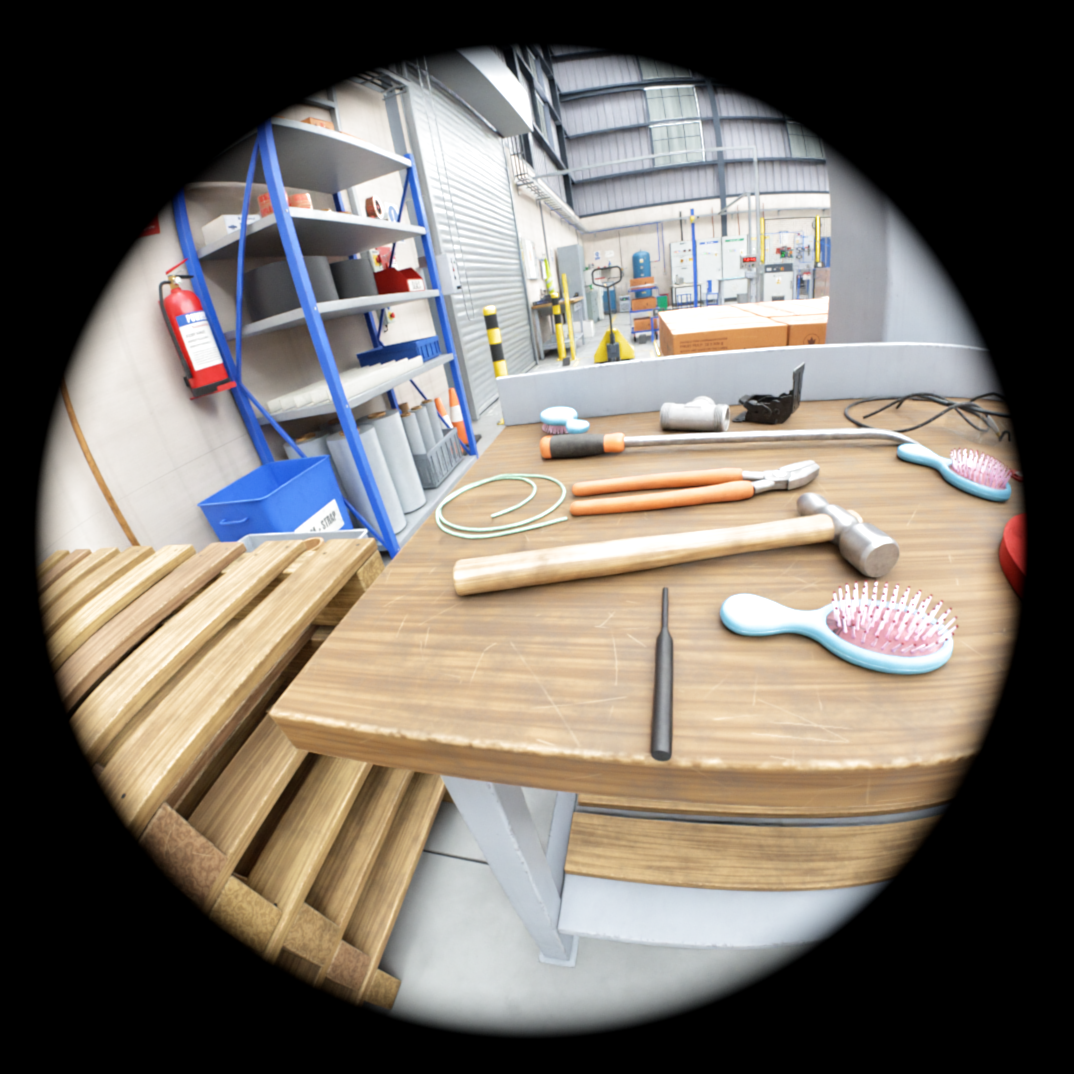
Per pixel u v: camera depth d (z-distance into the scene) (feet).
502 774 0.753
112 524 4.119
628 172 41.101
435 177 11.294
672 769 0.642
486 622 0.987
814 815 2.130
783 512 1.182
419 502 7.542
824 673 0.712
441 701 0.809
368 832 2.321
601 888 2.080
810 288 26.883
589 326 29.571
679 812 2.329
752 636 0.818
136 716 2.049
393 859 2.591
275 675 2.281
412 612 1.065
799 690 0.694
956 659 0.663
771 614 0.804
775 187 39.080
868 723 0.613
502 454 2.007
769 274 26.886
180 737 1.303
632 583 1.023
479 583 1.039
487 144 15.456
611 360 18.073
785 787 0.615
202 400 5.219
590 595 1.010
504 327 17.531
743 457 1.545
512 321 18.658
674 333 5.040
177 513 4.906
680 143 38.973
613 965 2.243
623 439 1.716
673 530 1.196
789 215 39.735
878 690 0.657
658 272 45.776
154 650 1.760
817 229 25.923
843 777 0.579
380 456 6.371
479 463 1.950
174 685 2.241
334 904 1.980
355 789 2.106
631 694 0.754
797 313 5.622
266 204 4.442
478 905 2.670
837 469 1.351
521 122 15.776
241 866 2.172
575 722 0.724
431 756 0.773
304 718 0.820
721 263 42.741
